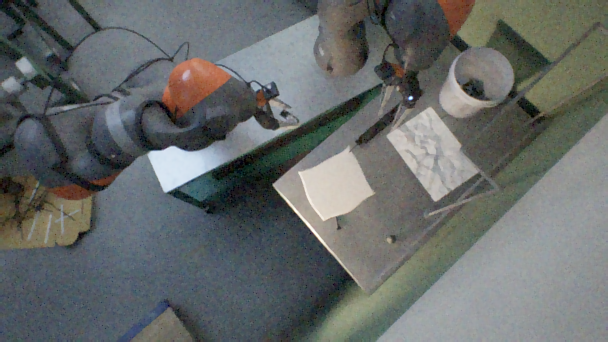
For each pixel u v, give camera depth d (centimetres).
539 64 132.5
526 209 78.3
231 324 202.5
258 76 165.7
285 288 206.9
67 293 206.3
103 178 90.5
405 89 91.4
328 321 142.1
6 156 224.5
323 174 140.1
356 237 134.8
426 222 136.0
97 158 86.4
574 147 89.5
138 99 85.7
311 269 209.2
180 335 186.0
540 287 48.7
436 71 150.0
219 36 243.3
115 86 235.1
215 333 201.5
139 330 186.5
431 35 76.6
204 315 203.6
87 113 95.0
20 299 205.5
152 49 241.1
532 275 52.9
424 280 91.3
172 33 243.8
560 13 113.8
